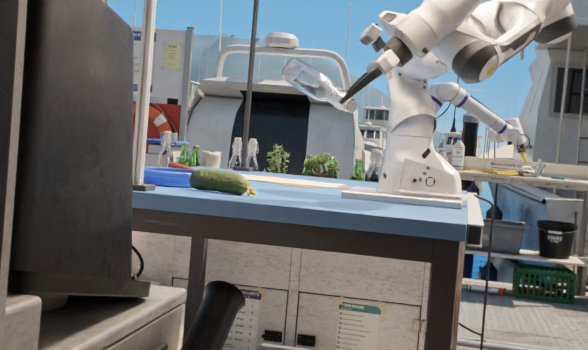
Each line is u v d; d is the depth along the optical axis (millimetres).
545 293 6635
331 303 3212
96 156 938
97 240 940
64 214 857
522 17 1976
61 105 851
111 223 981
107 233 969
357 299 3196
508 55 1938
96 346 865
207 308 1067
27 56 806
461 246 3267
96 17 942
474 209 2152
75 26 887
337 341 3212
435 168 2151
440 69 2100
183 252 3302
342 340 3208
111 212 981
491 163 7200
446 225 1688
